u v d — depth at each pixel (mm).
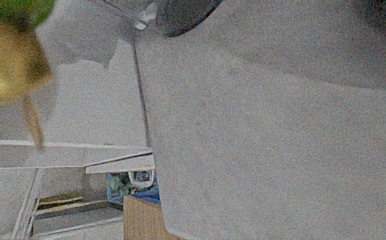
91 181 1536
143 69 190
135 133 152
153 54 179
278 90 65
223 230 67
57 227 954
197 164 87
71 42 190
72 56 174
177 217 88
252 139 68
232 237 64
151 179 264
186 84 115
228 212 67
